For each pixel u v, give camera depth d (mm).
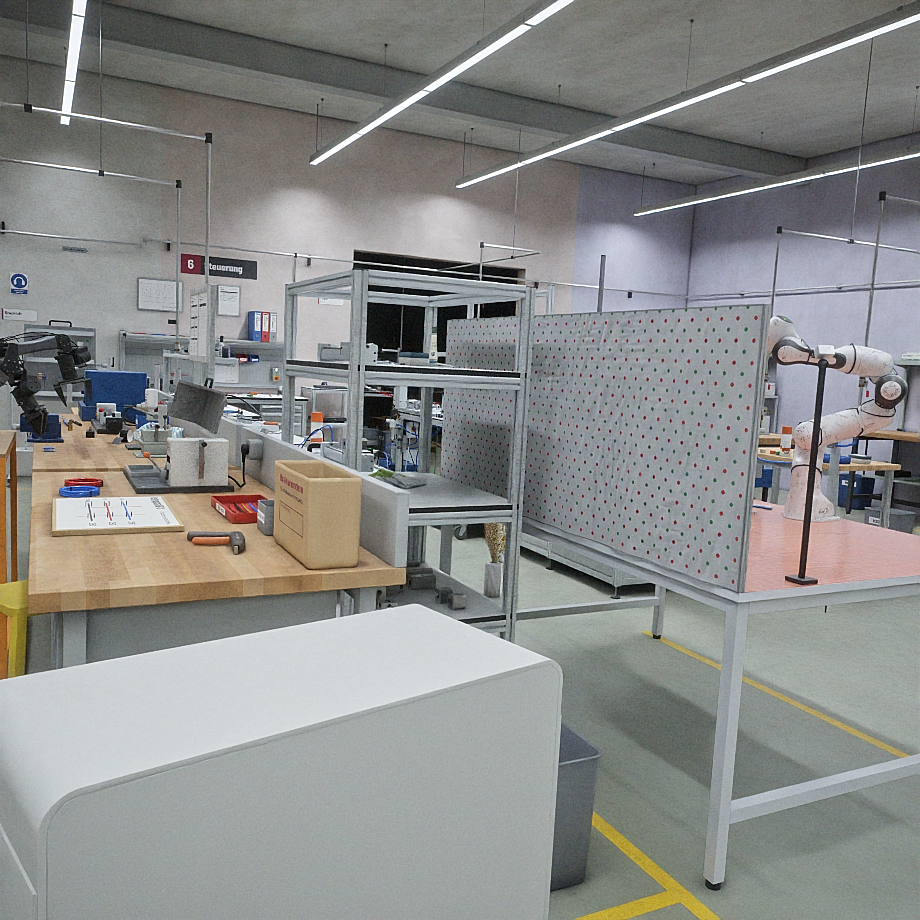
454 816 1299
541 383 2939
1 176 8045
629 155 10341
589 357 2675
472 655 1397
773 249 10549
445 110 7876
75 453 3515
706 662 4010
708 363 2210
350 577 1818
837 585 2293
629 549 2501
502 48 7072
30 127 8101
